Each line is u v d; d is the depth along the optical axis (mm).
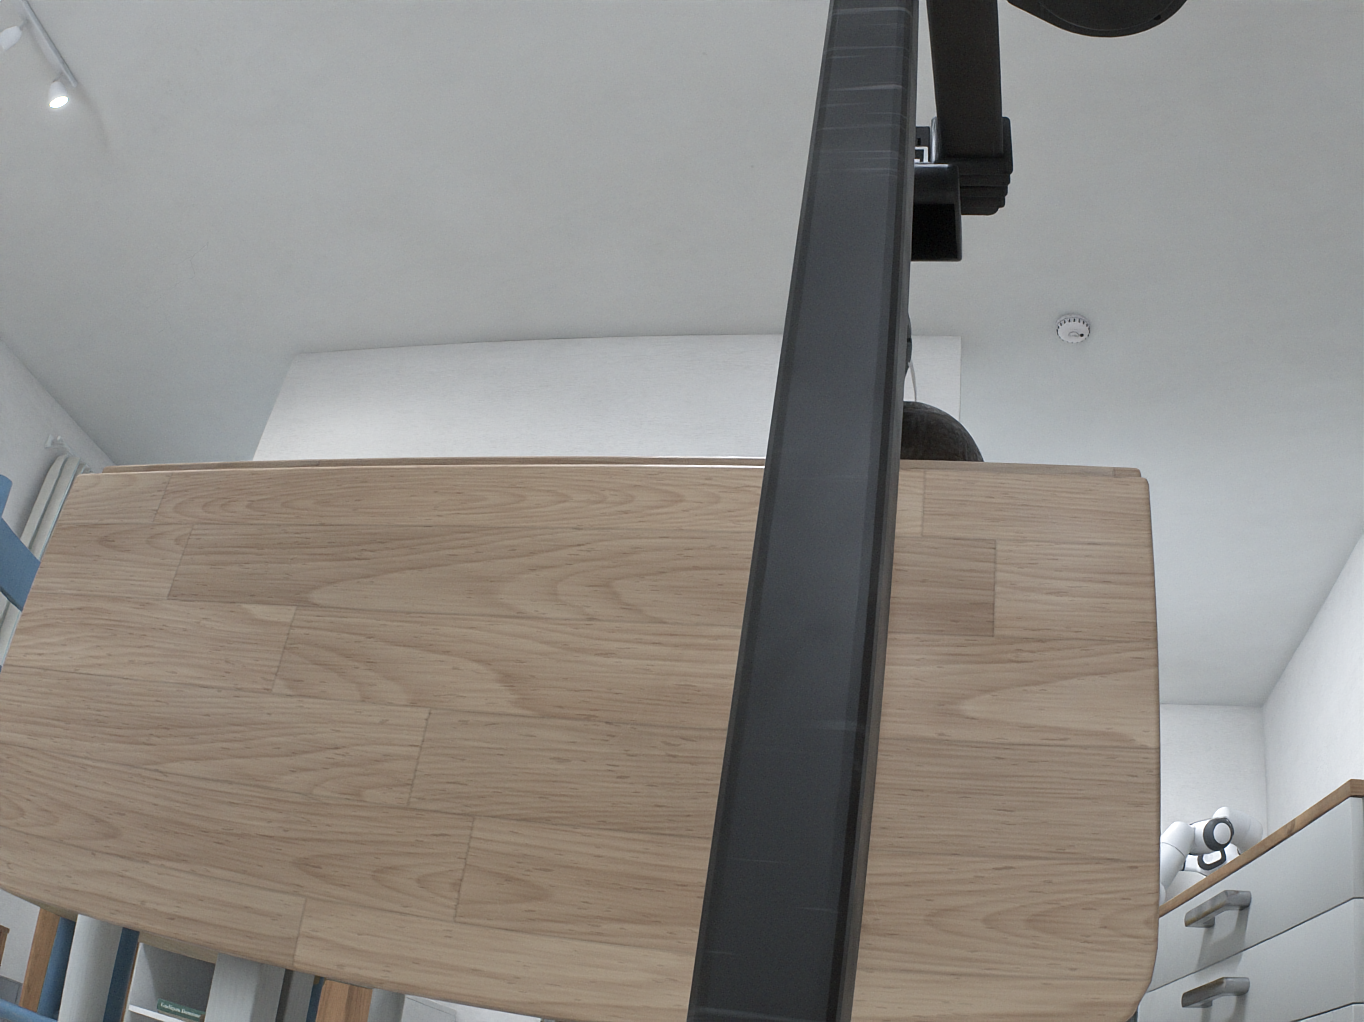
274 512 745
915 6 471
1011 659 609
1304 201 2799
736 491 689
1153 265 3155
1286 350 3362
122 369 4251
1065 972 524
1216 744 5739
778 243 3326
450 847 608
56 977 1192
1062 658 604
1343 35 2276
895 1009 530
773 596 317
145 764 665
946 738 594
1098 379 3667
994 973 531
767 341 3695
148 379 4304
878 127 406
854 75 425
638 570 673
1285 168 2712
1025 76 2634
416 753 639
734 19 2604
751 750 297
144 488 782
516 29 2684
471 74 2833
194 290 3761
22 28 2542
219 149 3117
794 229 3264
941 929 546
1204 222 2960
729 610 651
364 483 742
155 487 780
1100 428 3901
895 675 616
